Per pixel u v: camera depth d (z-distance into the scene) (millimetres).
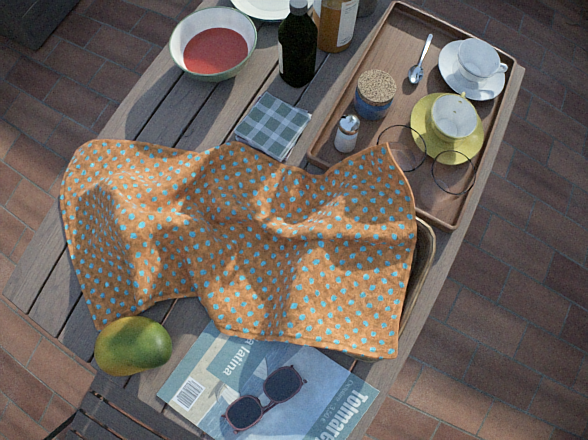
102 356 643
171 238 717
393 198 725
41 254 774
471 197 797
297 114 828
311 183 802
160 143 833
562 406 1338
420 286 689
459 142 817
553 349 1401
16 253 1520
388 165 707
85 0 1856
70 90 1712
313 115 845
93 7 1840
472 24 1790
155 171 811
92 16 1824
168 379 709
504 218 1542
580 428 1308
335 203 737
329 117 813
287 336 668
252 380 709
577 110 1673
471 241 1520
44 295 752
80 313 744
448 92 853
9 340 1427
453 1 1827
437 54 879
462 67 811
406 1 1822
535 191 1570
